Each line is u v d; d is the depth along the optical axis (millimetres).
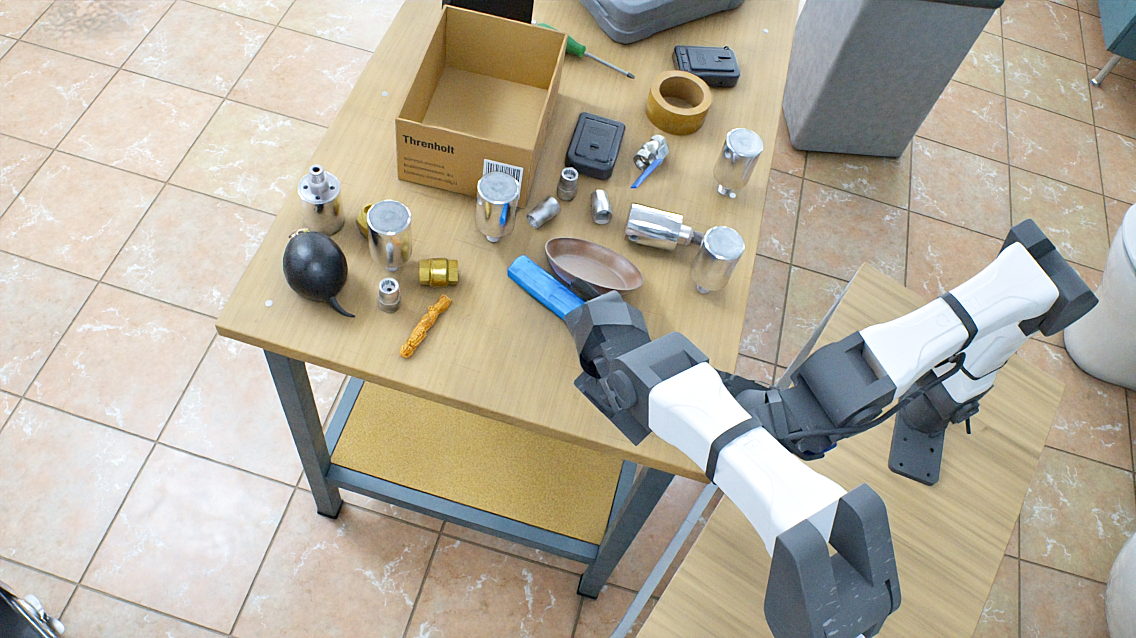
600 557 1629
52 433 1882
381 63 1446
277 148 2387
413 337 1167
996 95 2945
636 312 857
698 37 1592
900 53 2319
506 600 1837
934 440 1189
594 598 1855
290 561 1816
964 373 1024
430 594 1822
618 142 1386
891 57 2330
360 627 1767
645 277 1290
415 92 1284
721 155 1326
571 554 1674
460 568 1859
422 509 1683
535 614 1830
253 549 1818
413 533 1885
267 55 2566
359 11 2718
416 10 1526
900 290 1332
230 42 2574
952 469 1180
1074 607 1999
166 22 2584
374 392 1784
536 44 1382
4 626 1492
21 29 2493
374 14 2720
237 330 1153
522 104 1434
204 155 2340
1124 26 2830
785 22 1652
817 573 625
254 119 2430
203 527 1826
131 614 1713
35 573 1725
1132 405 2334
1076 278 788
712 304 1281
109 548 1774
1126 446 2260
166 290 2109
